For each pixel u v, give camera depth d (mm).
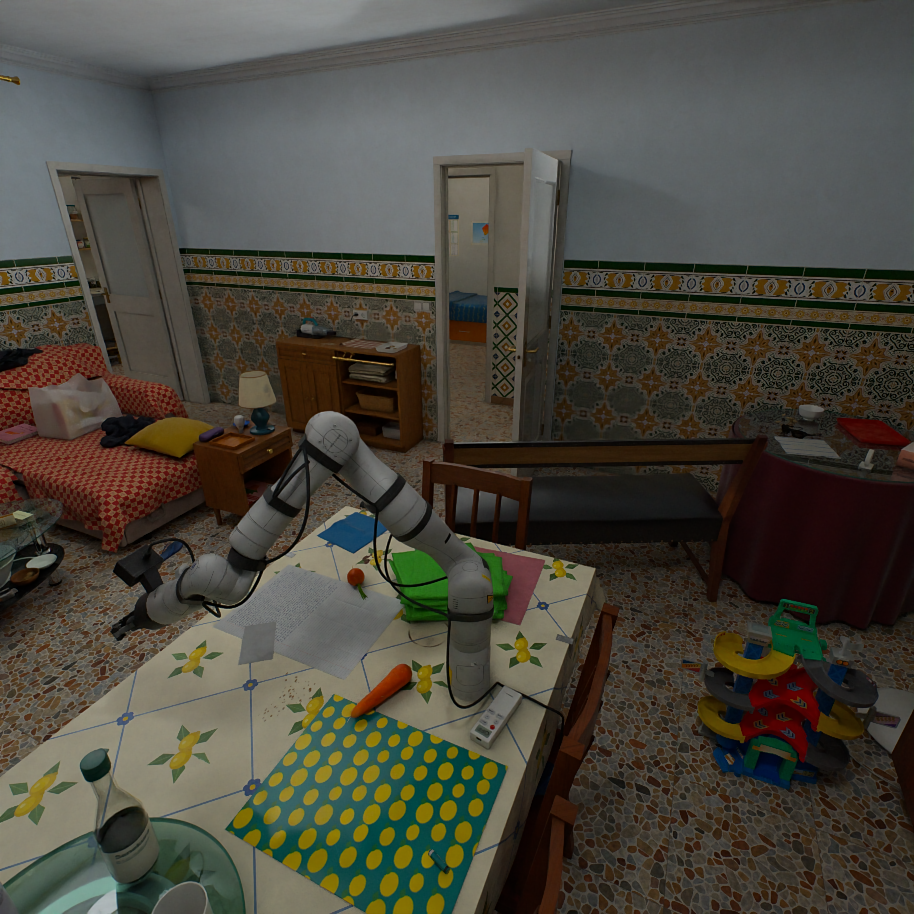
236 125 4092
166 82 4172
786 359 3138
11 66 3458
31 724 1982
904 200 2669
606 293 3419
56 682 2160
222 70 3885
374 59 3472
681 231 3123
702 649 2309
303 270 4328
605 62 2969
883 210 2716
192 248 4734
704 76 2812
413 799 979
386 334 4228
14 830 934
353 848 904
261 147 4073
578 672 2196
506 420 4855
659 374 3472
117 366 6624
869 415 3071
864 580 2308
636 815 1675
